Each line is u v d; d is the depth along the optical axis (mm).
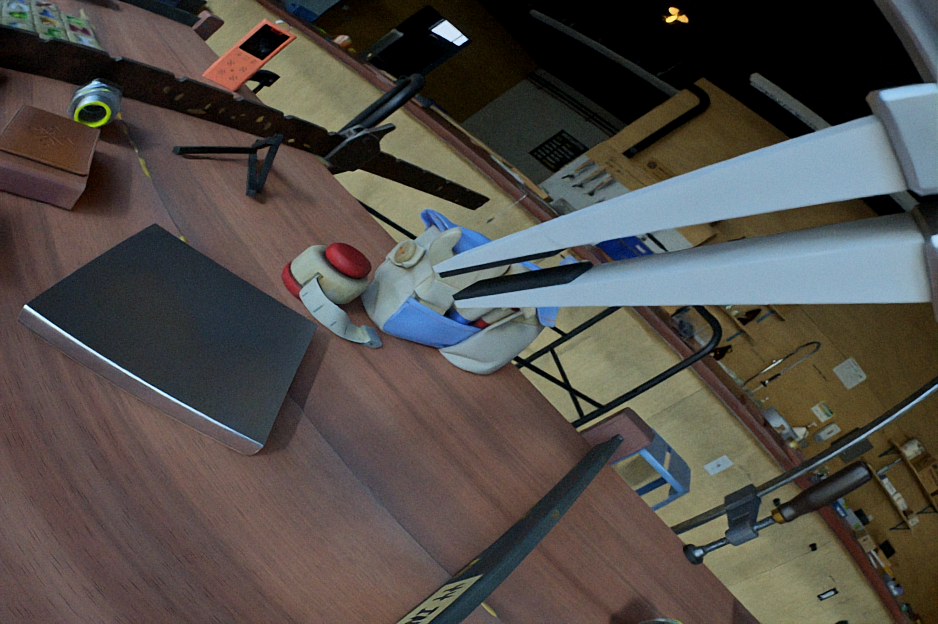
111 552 150
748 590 2004
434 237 442
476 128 10841
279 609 179
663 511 2227
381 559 246
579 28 4793
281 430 280
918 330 3452
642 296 96
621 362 2333
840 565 1816
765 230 4045
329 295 400
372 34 7127
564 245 100
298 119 645
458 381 481
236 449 240
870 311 3657
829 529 1875
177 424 231
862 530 1918
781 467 1952
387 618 211
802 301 77
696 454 2181
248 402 255
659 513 2234
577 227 96
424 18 11400
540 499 405
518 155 10470
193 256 316
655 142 4411
